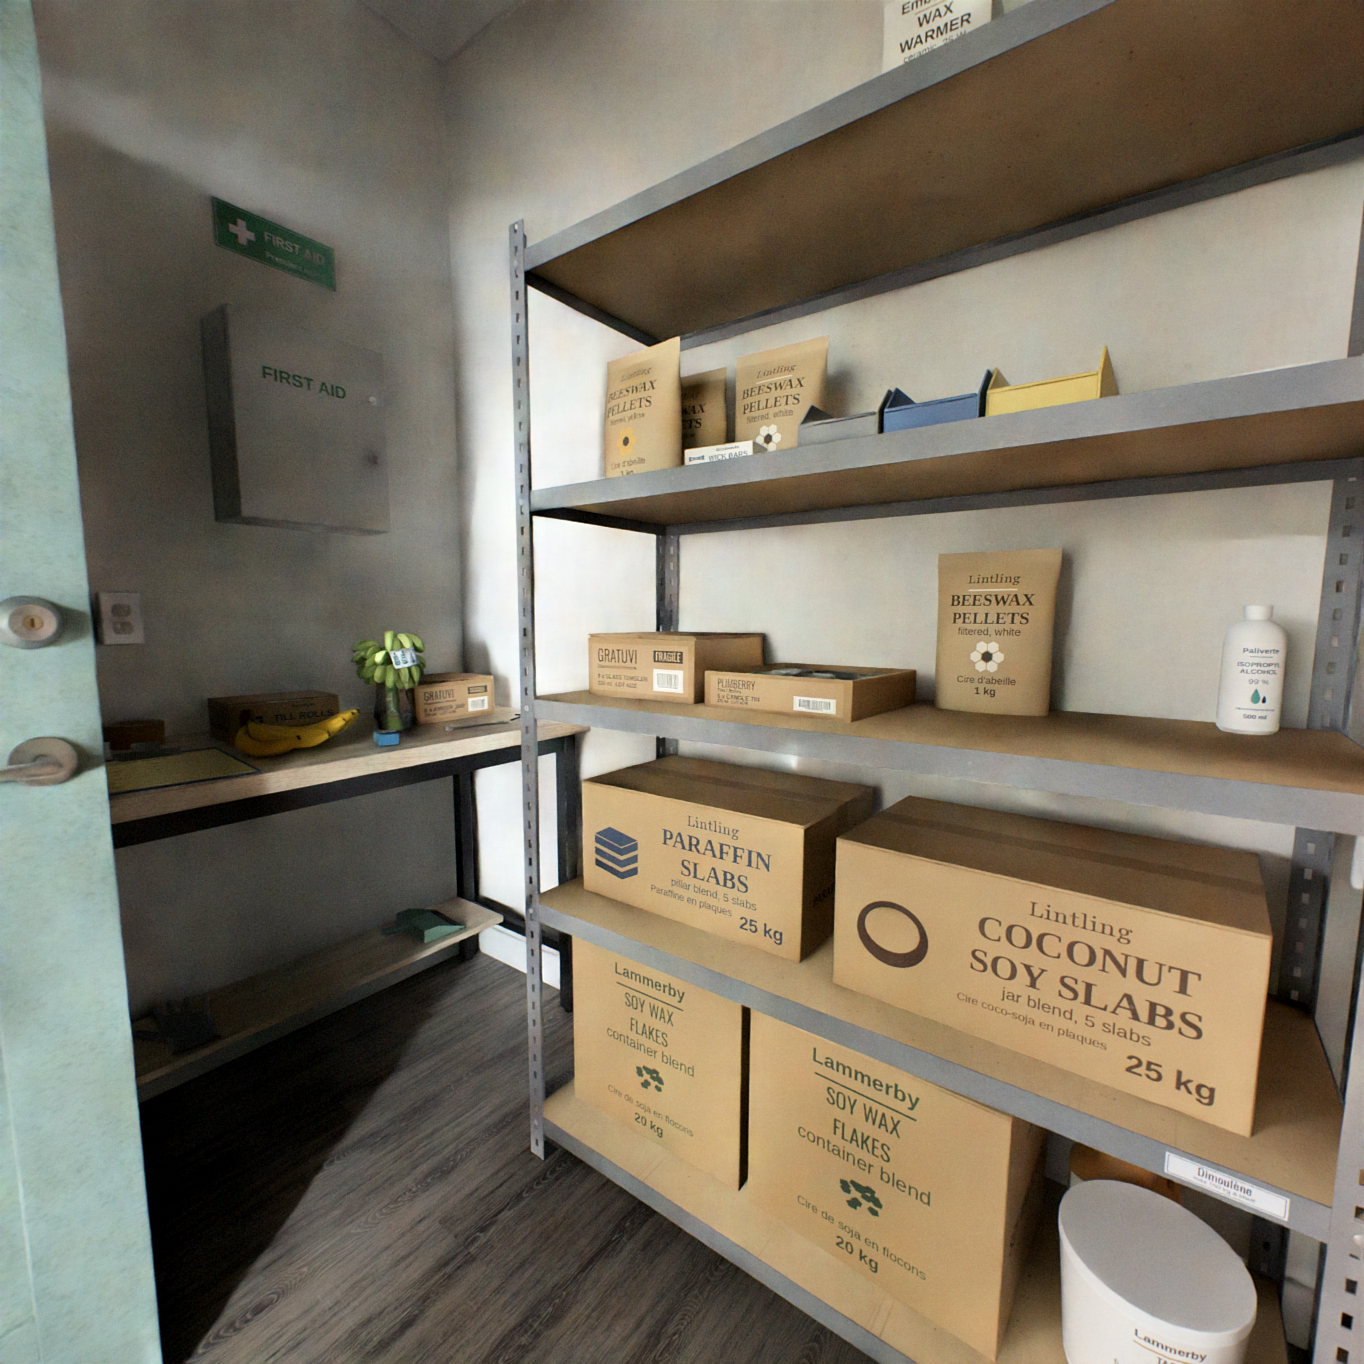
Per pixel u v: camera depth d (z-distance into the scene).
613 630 1.770
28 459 0.786
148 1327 0.945
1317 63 0.766
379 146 1.840
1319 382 0.599
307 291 1.717
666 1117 1.276
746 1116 1.196
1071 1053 0.833
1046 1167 1.241
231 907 1.674
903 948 0.959
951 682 1.138
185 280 1.510
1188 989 0.752
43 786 0.810
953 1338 0.952
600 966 1.345
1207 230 0.991
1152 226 1.029
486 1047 1.742
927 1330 0.962
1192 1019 0.752
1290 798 0.636
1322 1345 0.656
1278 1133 0.738
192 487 1.548
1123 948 0.788
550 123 1.745
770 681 1.086
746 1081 1.186
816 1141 1.072
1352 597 0.922
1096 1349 0.857
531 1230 1.225
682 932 1.200
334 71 1.733
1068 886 0.831
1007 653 1.080
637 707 1.163
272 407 1.536
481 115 1.898
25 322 0.776
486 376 1.984
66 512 0.817
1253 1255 1.053
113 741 1.370
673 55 1.507
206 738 1.501
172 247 1.487
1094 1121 0.761
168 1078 1.578
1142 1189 0.973
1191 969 0.748
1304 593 0.963
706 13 1.449
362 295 1.830
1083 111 0.840
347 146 1.772
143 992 1.539
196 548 1.562
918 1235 0.975
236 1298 1.101
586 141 1.678
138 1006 1.533
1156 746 0.829
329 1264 1.159
